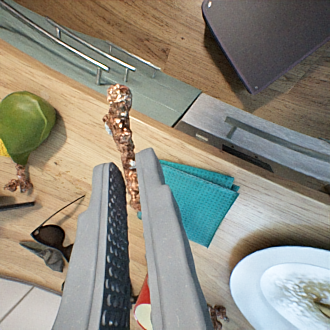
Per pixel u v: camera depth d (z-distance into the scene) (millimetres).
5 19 509
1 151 338
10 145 323
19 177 409
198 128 436
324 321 383
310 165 514
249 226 345
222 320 481
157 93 586
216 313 448
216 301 460
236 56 792
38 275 607
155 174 98
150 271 68
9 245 566
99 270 74
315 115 1035
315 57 949
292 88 1004
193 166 319
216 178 311
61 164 393
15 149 330
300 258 331
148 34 1052
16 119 292
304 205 302
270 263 355
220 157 305
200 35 997
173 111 490
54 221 484
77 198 428
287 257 337
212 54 1016
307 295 370
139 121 307
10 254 583
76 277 74
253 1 730
